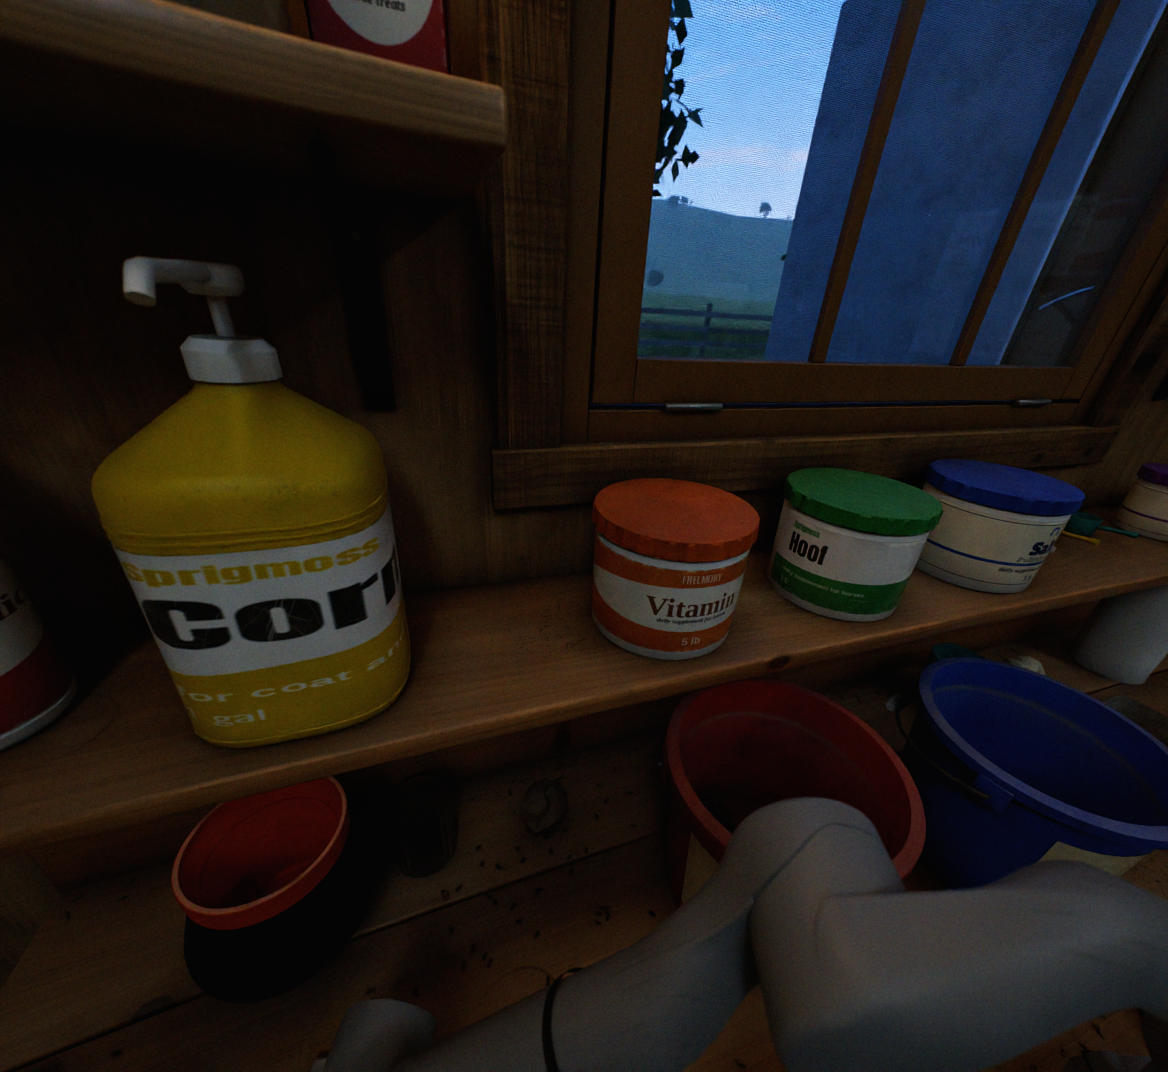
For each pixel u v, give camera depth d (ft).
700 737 1.934
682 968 0.688
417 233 1.269
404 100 0.671
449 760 2.062
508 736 2.120
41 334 1.123
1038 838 1.619
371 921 1.671
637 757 2.328
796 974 0.551
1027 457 2.511
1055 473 2.774
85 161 1.035
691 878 1.599
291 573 0.952
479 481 1.624
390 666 1.195
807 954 0.555
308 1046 1.406
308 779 1.125
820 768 1.909
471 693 1.316
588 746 2.339
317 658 1.053
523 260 1.330
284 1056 1.388
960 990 0.508
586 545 1.890
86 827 0.990
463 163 0.834
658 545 1.309
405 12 0.883
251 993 1.343
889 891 0.601
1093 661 3.163
